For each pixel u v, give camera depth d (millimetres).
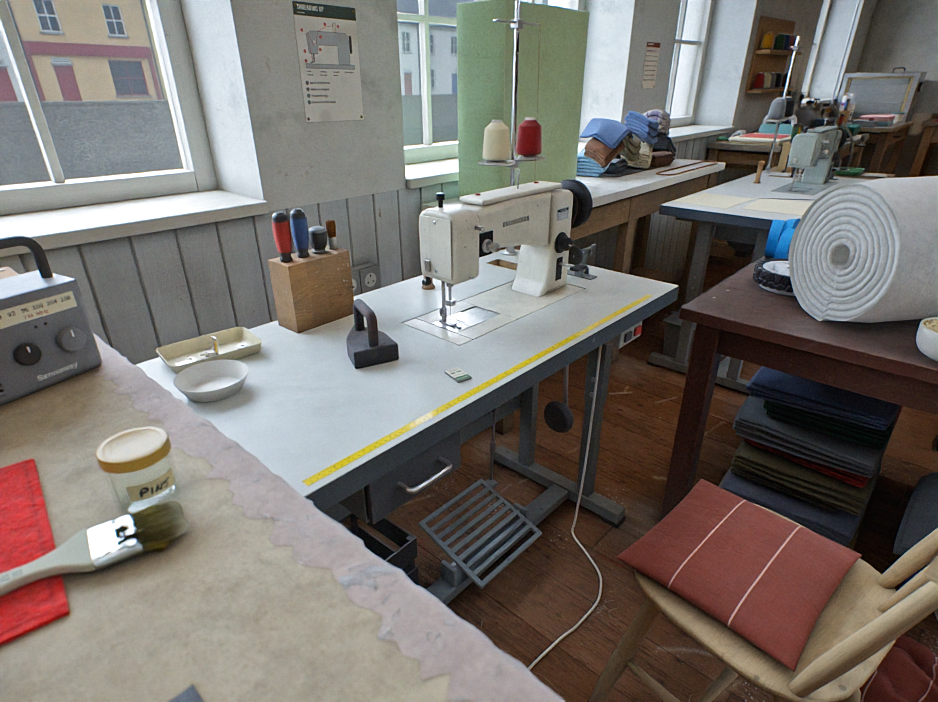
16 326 740
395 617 447
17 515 555
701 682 1331
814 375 1355
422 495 1925
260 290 1716
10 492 586
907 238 1163
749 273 1731
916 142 5964
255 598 468
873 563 1657
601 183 2457
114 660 420
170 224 1450
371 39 1741
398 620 445
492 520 1646
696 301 1516
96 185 1560
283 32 1541
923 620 1486
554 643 1412
